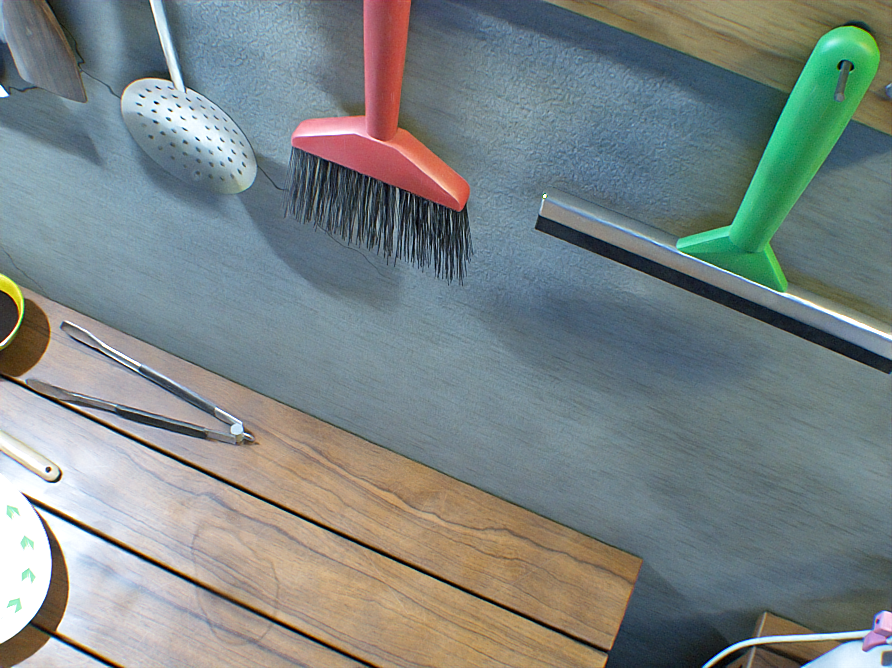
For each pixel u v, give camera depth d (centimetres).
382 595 104.6
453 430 102.3
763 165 52.6
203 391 114.2
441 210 68.5
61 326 114.4
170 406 113.0
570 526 109.8
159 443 110.8
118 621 101.2
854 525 85.0
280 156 76.2
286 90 69.5
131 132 78.0
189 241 93.0
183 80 70.1
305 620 102.7
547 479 102.6
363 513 108.7
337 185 69.1
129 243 98.5
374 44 56.0
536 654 102.7
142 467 109.3
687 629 120.8
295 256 87.3
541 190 67.1
